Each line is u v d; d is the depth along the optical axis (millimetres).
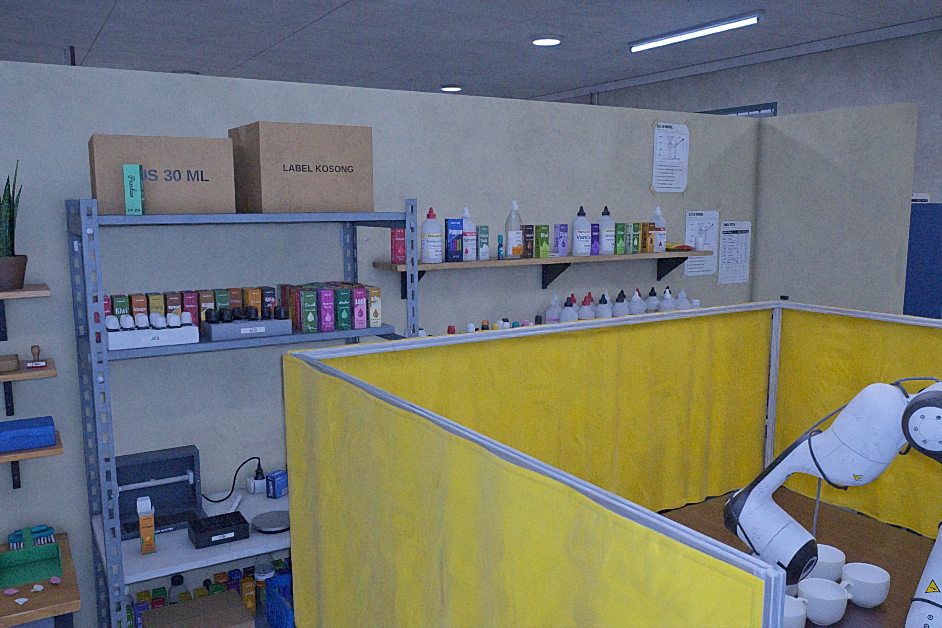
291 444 1793
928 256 3494
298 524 1805
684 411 2553
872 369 2465
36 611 1932
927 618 1202
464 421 2098
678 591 796
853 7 4861
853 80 5705
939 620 1190
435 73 7325
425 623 1311
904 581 2081
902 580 2086
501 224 3052
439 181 2892
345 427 1529
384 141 2762
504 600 1068
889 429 1285
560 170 3164
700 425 2601
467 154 2937
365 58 6550
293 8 4855
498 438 2166
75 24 5253
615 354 2358
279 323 2329
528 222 3116
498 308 3093
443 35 5659
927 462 2339
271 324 2317
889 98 5486
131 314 2283
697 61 6733
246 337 2284
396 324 2874
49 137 2238
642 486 2493
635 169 3364
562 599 980
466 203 2961
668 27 5417
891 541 2327
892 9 4911
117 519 1984
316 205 2252
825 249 3475
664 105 7331
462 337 2028
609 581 881
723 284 3729
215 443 2589
